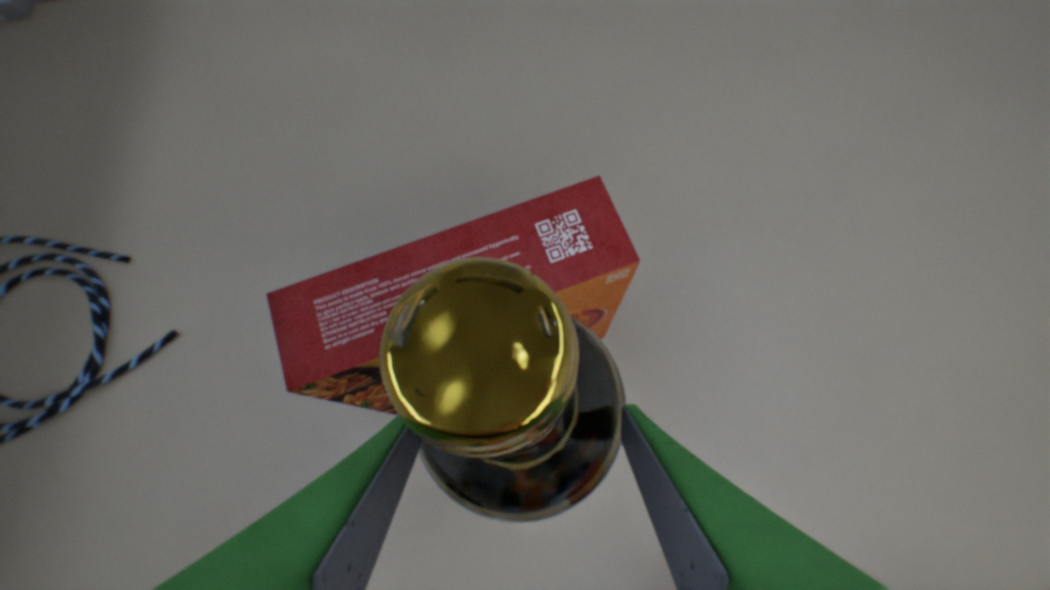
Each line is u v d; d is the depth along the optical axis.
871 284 0.500
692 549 0.090
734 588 0.076
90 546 0.454
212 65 0.620
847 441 0.455
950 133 0.549
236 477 0.467
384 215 0.546
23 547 0.456
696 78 0.585
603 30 0.612
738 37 0.601
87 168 0.581
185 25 0.642
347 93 0.599
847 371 0.474
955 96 0.563
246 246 0.541
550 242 0.298
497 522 0.446
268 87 0.606
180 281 0.531
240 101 0.601
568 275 0.291
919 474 0.444
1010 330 0.480
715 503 0.096
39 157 0.588
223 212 0.555
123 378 0.501
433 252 0.299
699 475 0.107
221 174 0.571
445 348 0.067
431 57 0.610
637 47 0.602
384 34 0.624
